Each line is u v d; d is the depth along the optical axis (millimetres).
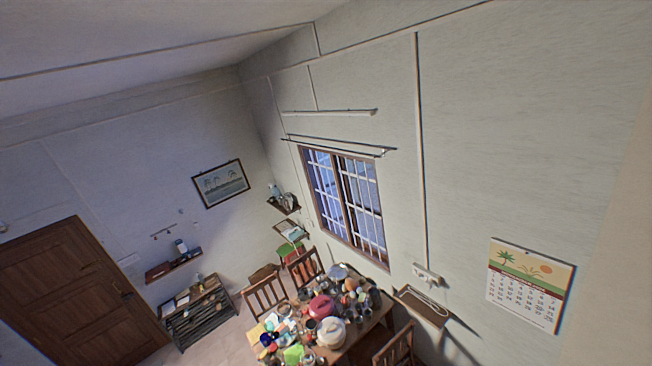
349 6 1280
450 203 1298
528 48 801
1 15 505
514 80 865
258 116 2980
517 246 1100
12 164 2103
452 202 1285
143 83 2251
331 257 3031
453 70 1010
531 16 764
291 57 1896
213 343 3085
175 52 1322
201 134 2855
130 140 2506
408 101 1239
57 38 700
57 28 637
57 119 2186
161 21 798
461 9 900
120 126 2436
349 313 2114
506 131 951
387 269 2151
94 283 2643
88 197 2433
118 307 2825
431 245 1545
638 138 697
